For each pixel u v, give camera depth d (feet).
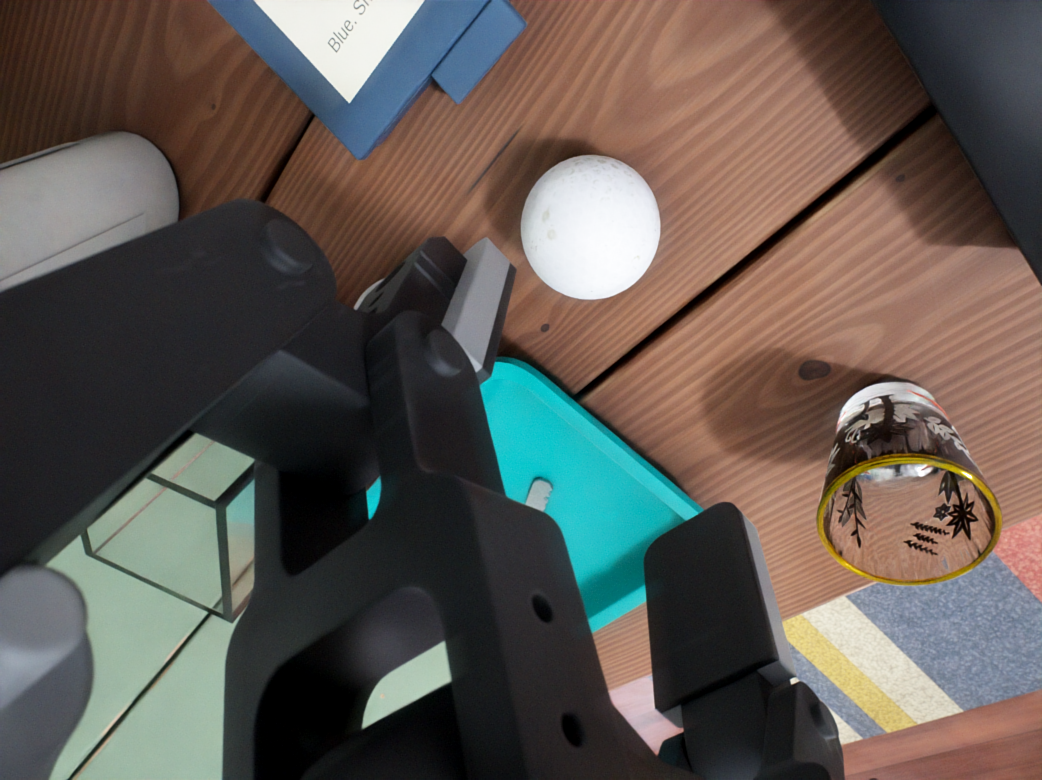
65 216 0.789
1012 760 4.757
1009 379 0.740
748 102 0.680
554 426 0.946
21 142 0.990
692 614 0.404
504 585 0.173
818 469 0.871
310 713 0.221
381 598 0.191
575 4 0.681
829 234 0.719
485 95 0.755
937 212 0.677
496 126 0.769
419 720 0.169
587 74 0.712
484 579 0.169
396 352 0.228
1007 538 3.857
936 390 0.771
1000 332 0.717
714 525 0.443
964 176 0.653
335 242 0.916
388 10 0.680
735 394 0.851
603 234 0.657
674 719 0.380
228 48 0.816
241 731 0.209
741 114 0.687
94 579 1.614
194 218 0.186
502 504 0.194
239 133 0.872
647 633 1.130
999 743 4.710
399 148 0.818
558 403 0.849
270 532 0.238
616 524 1.006
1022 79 0.502
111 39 0.857
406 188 0.843
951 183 0.660
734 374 0.837
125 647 1.582
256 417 0.227
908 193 0.676
